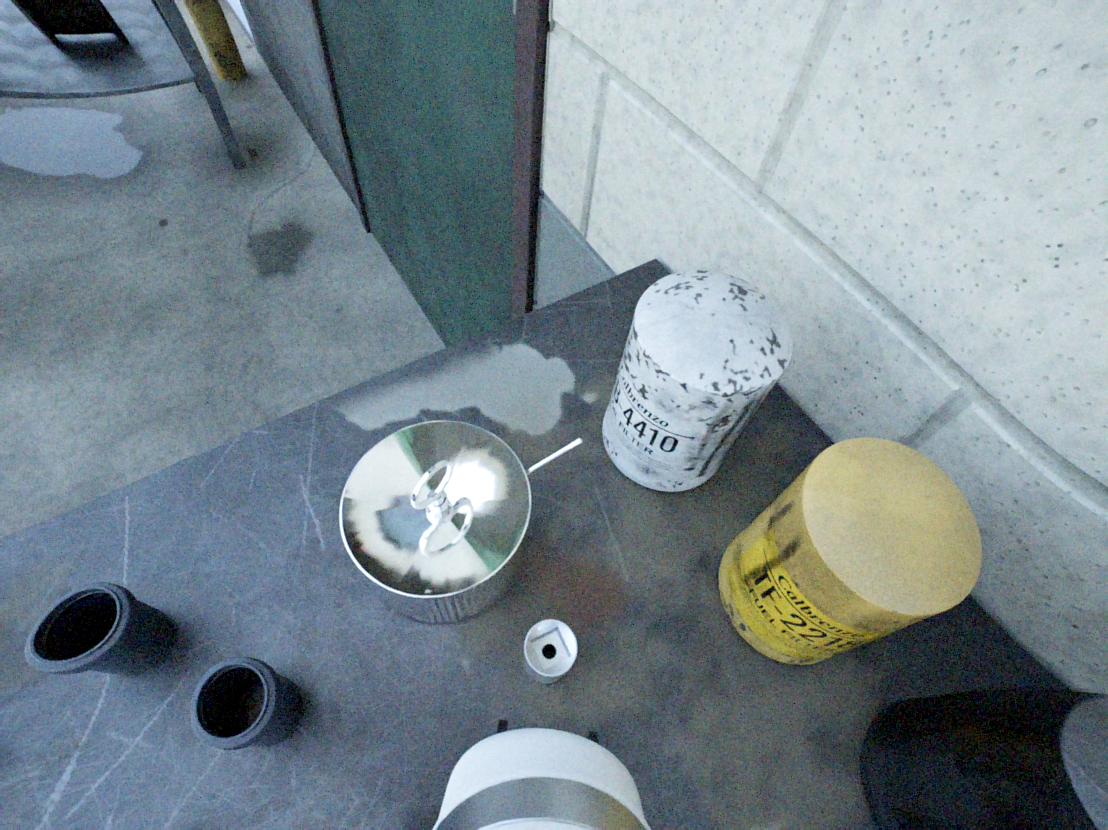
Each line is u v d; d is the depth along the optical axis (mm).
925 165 313
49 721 331
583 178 628
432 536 332
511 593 385
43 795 317
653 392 342
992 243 300
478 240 994
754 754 342
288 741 331
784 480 442
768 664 370
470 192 931
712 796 329
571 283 759
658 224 549
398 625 370
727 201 460
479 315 1180
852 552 265
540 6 542
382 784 323
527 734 220
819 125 360
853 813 327
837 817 326
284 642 360
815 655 341
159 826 308
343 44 1202
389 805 317
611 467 439
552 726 345
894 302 369
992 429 344
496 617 376
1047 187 272
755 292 346
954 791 270
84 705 335
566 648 331
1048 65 260
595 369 488
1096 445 301
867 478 276
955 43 280
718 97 422
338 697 346
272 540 395
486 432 366
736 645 376
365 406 455
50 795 316
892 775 310
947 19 279
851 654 376
